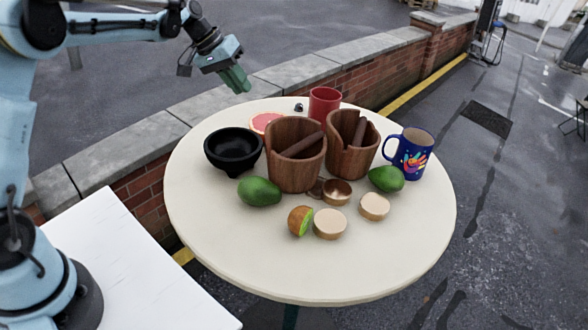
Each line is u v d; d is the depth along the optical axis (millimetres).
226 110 923
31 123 307
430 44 3536
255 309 1521
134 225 598
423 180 764
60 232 551
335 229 598
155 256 552
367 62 2556
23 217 305
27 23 256
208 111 1588
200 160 747
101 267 512
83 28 337
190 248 570
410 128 754
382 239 617
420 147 695
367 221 650
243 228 610
